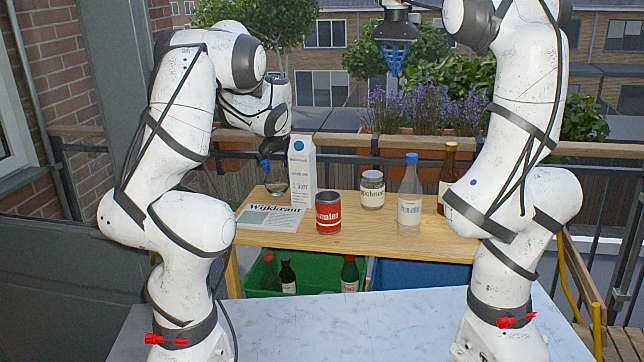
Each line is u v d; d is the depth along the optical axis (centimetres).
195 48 82.8
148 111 75.1
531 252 79.1
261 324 101.7
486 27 68.3
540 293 107.3
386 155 162.6
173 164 75.7
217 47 82.8
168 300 78.5
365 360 91.1
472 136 155.6
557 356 89.3
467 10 68.3
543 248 78.8
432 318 101.4
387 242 126.3
